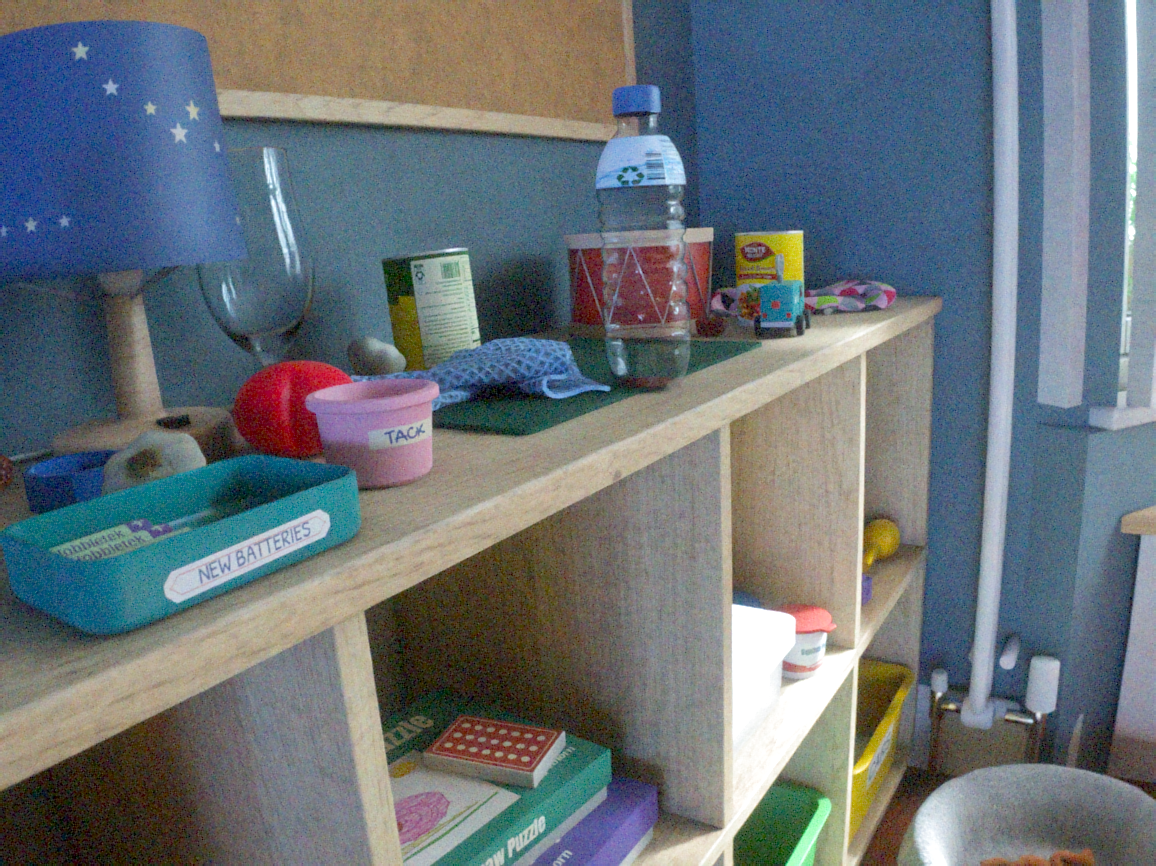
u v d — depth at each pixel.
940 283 1.263
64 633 0.283
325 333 0.817
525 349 0.639
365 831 0.369
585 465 0.474
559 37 1.060
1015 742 1.322
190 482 0.379
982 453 1.283
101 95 0.426
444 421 0.568
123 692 0.260
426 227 0.917
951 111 1.200
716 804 0.715
